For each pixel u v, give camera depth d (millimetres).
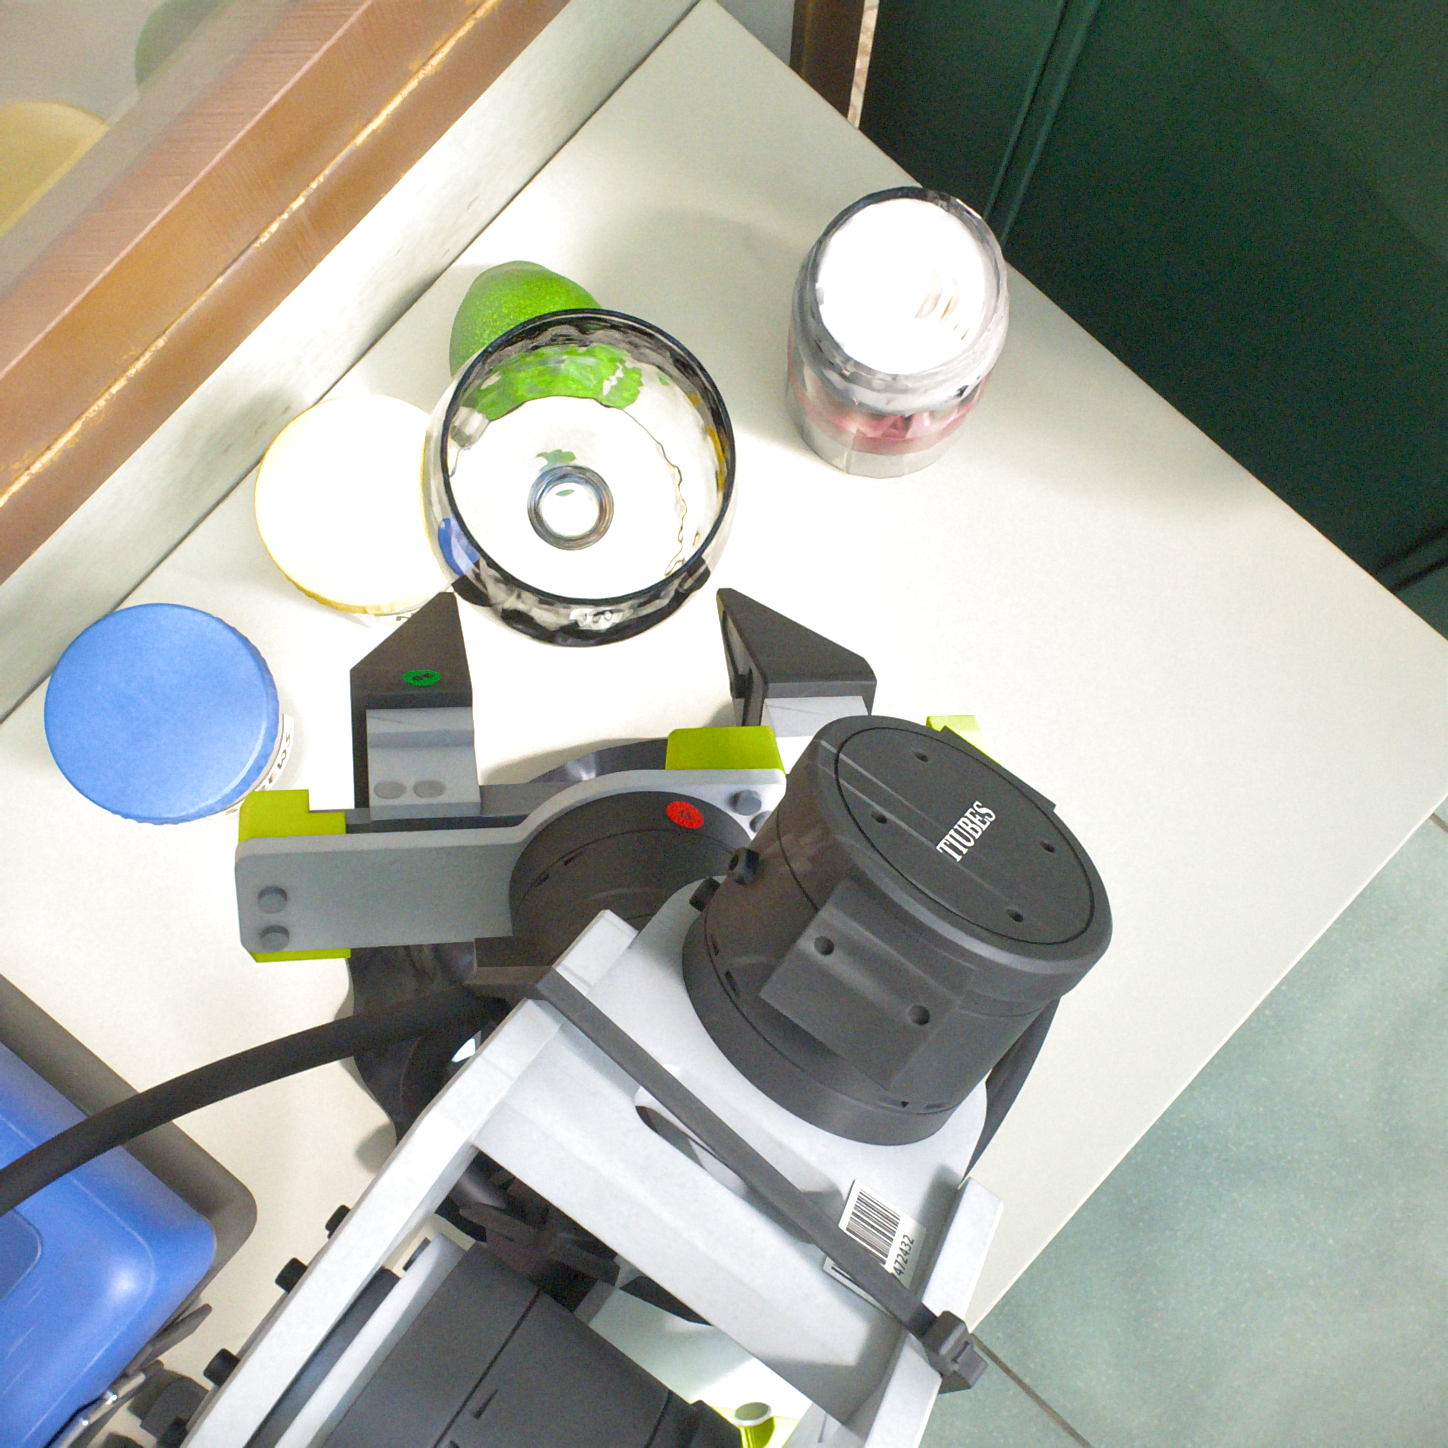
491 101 690
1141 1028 731
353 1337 271
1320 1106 1548
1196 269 892
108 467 638
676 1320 314
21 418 572
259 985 732
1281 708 745
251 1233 717
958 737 337
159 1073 729
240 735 652
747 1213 282
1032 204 982
